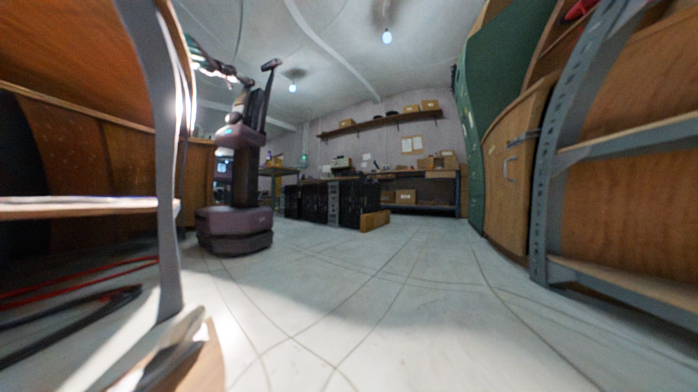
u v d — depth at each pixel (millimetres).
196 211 677
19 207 204
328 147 4897
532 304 320
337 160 4346
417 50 1872
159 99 245
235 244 702
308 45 1812
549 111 391
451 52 1828
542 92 427
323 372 186
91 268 476
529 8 840
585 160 364
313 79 3112
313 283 560
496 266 497
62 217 615
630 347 282
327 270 679
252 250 765
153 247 610
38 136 601
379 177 3102
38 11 330
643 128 292
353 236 1317
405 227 1700
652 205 351
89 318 285
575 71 374
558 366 224
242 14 1511
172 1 1558
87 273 443
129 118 609
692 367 280
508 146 513
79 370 224
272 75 885
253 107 921
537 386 198
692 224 342
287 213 2294
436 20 1521
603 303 370
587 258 379
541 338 253
